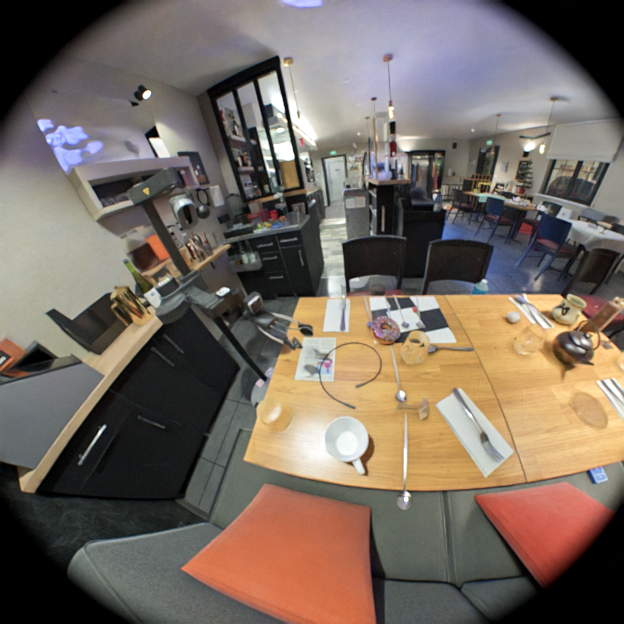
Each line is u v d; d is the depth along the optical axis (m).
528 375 0.355
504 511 0.245
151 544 0.193
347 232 3.021
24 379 0.241
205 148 1.339
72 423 0.343
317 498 0.416
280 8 0.437
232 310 0.521
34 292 0.410
